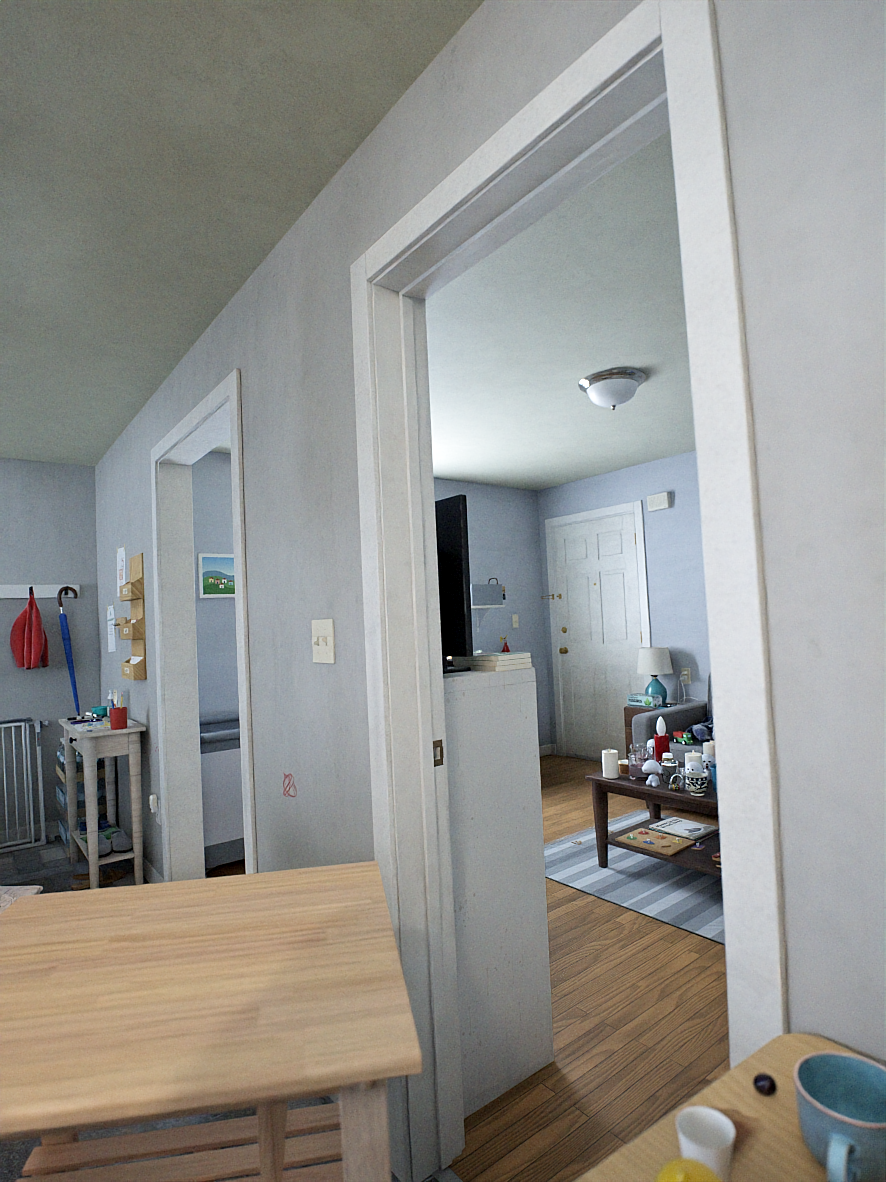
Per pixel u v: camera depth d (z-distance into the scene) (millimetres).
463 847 1634
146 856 3292
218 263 1993
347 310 1574
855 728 697
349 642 1581
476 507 5461
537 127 1041
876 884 680
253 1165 923
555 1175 1399
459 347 2717
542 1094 1653
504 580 5605
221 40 1216
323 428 1679
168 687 2963
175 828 2939
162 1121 1606
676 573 4807
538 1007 1758
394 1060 610
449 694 1638
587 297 2329
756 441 782
